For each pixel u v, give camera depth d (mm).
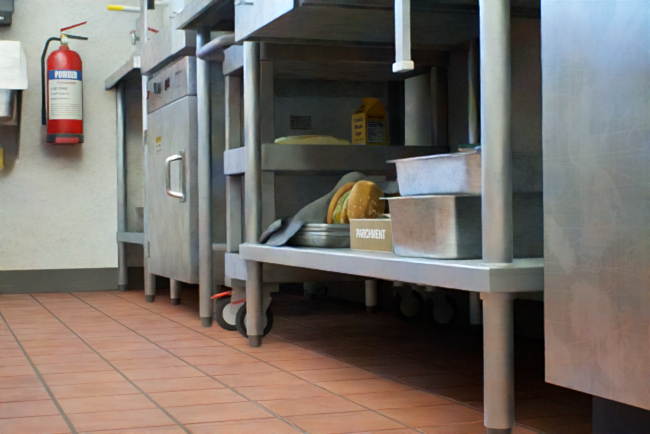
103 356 2541
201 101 3154
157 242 3782
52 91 4490
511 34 2864
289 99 3405
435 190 1792
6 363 2432
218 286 3364
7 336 2974
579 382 1350
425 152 2915
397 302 3198
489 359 1501
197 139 3313
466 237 1707
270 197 2781
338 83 3459
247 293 2678
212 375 2219
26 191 4599
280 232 2532
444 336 2862
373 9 2228
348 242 2333
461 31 2576
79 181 4671
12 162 4580
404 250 1841
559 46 1384
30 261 4604
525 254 1745
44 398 1962
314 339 2826
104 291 4668
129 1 4742
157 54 3664
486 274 1482
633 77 1238
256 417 1758
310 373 2231
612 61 1276
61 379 2186
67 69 4487
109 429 1675
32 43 4608
